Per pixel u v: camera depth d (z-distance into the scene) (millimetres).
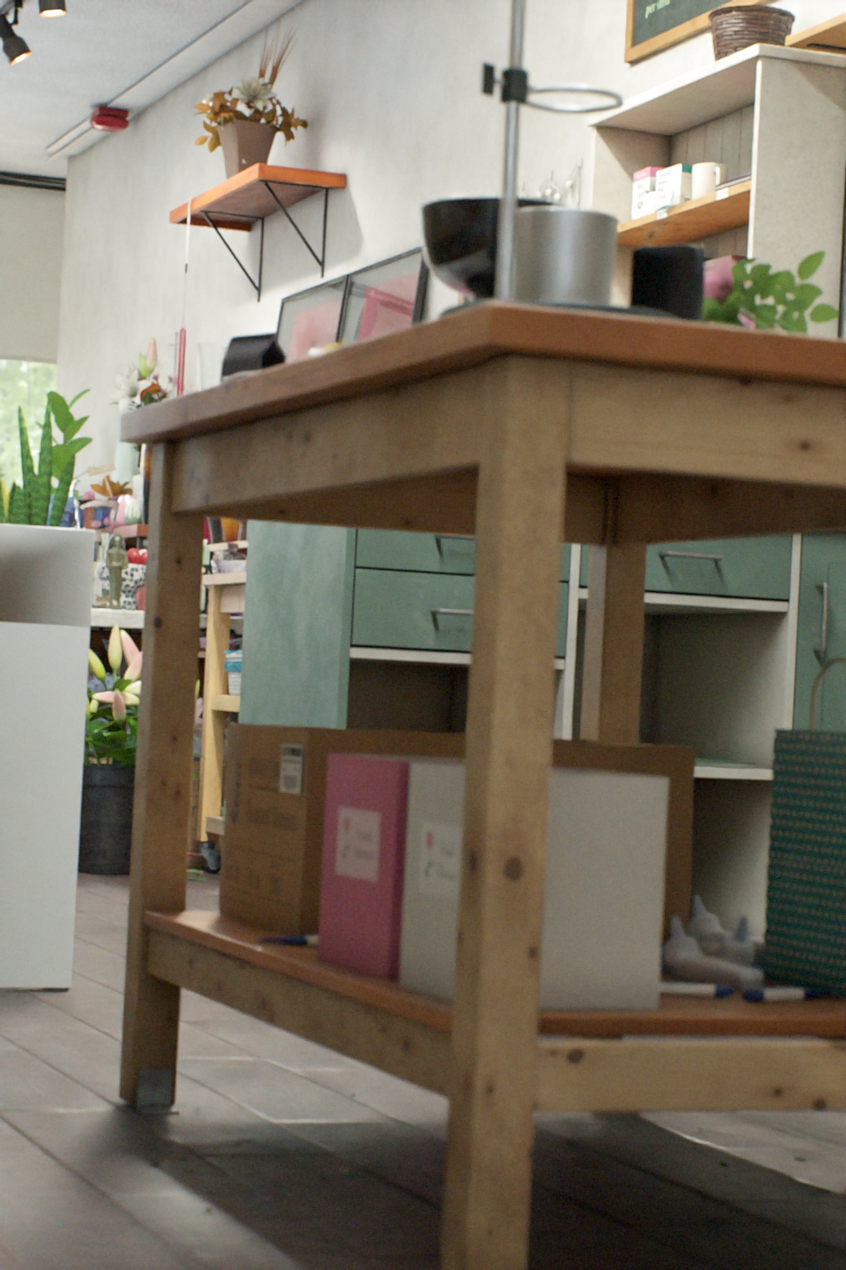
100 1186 2921
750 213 5866
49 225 13346
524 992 2434
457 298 8067
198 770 8156
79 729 4737
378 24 8847
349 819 2869
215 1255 2596
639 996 2596
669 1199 3013
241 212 9790
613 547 3698
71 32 10294
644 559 3715
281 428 3070
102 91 11299
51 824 4720
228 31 10092
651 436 2492
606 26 7178
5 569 4693
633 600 3709
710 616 5445
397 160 8611
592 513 3701
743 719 5292
